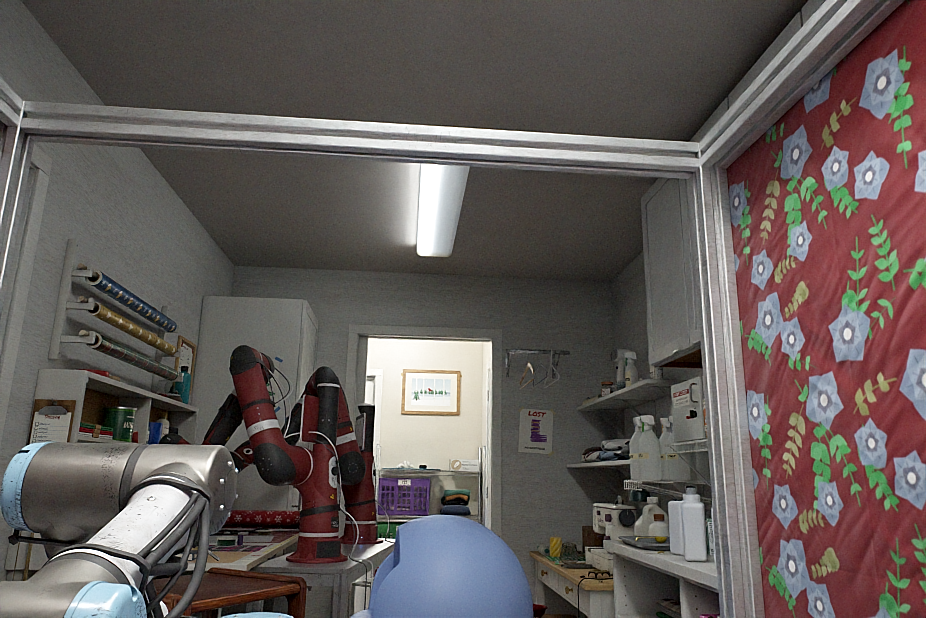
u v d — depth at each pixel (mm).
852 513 669
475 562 1528
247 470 3447
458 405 5958
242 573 1826
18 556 1926
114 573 404
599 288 4445
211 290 3803
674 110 2400
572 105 2380
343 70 2197
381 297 4304
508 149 938
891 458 618
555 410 4223
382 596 1497
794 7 1871
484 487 5444
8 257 868
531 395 4233
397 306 4299
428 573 1493
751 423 868
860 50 683
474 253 3961
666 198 2674
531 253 3944
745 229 903
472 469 5699
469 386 6025
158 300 3012
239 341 3603
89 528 554
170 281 3153
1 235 851
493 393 4203
